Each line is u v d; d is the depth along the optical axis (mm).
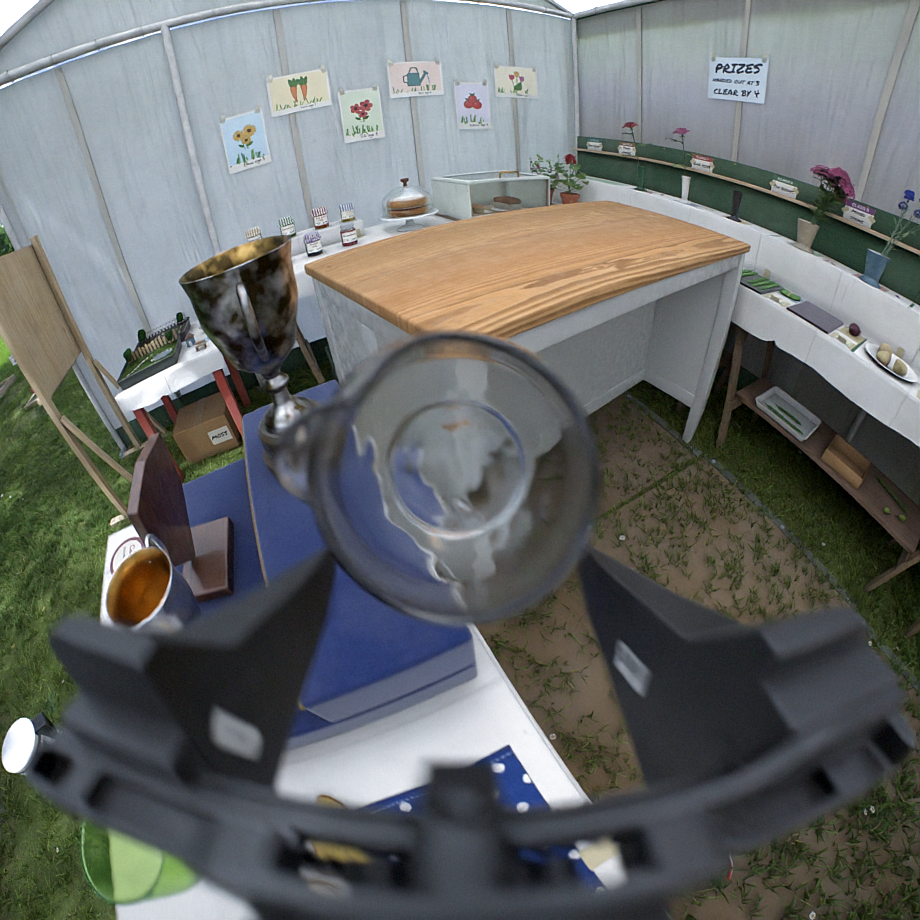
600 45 1403
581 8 1278
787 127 921
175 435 1645
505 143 1885
